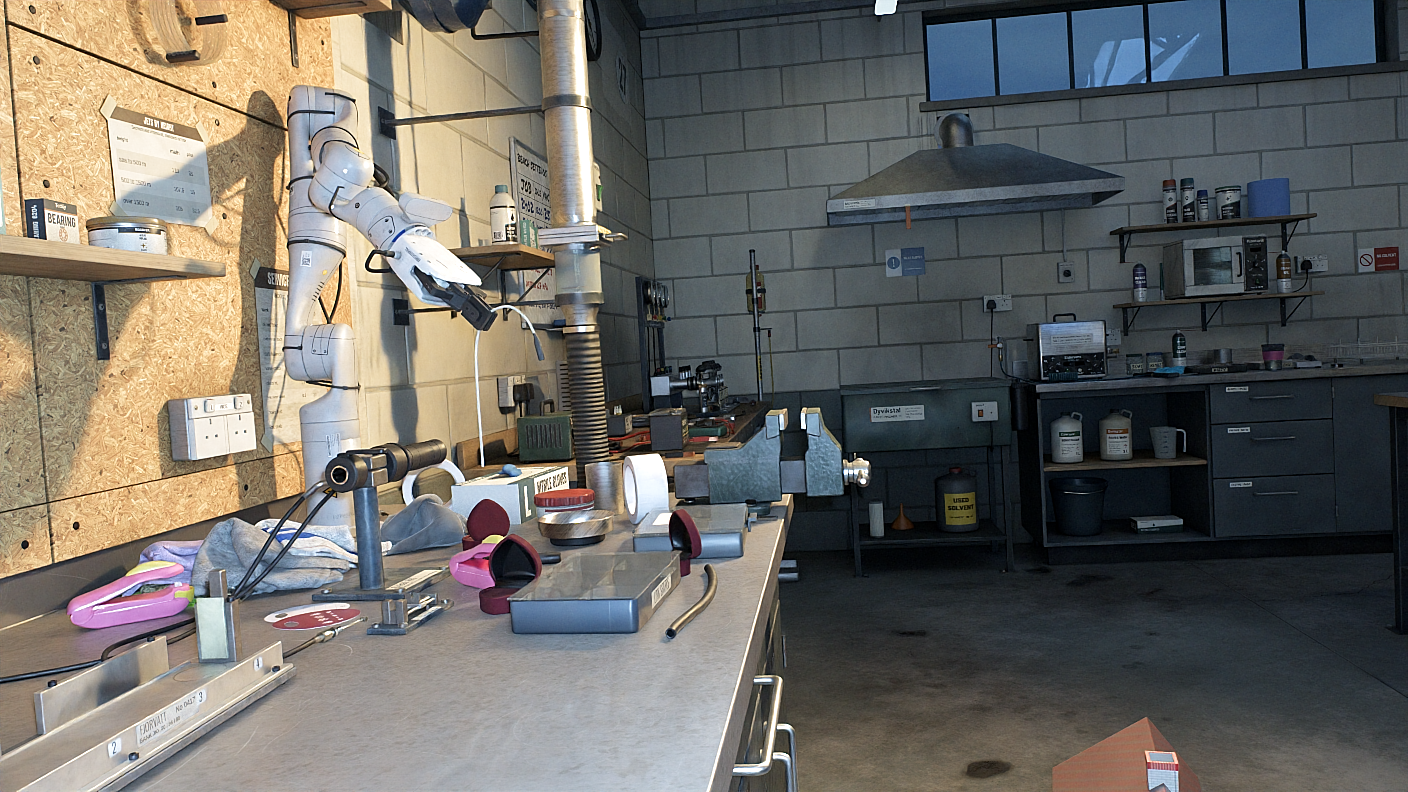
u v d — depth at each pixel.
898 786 2.588
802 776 2.684
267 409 1.642
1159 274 5.277
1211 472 4.745
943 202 4.815
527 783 0.630
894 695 3.250
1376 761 2.547
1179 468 5.148
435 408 2.433
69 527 1.205
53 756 0.666
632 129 5.193
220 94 1.561
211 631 0.865
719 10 5.499
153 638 0.866
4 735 0.772
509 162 3.120
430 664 0.894
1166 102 5.232
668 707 0.750
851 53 5.422
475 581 1.183
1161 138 5.242
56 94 1.221
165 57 1.433
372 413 2.098
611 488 1.652
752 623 0.964
